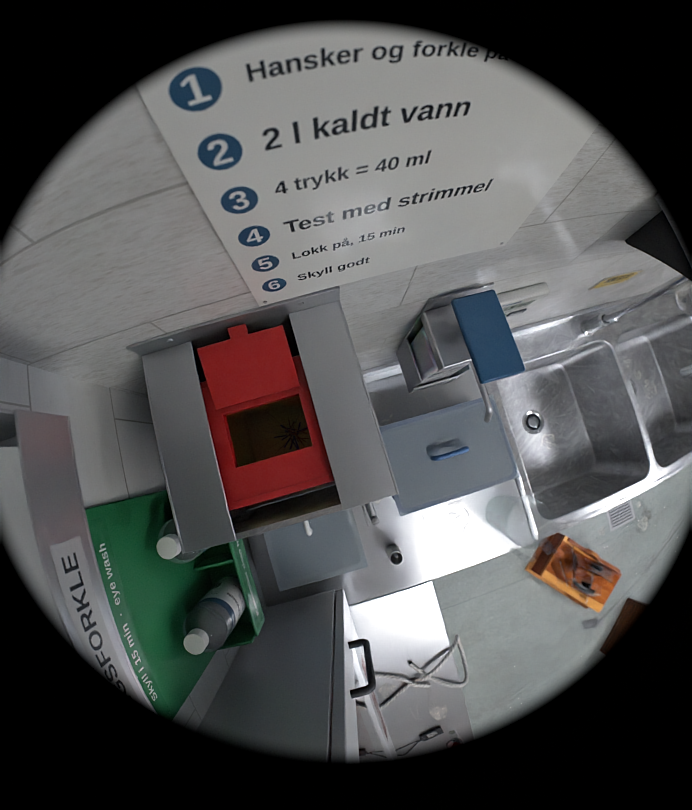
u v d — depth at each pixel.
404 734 0.761
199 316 0.345
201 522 0.353
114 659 0.183
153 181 0.171
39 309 0.238
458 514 0.867
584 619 1.623
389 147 0.193
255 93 0.137
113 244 0.206
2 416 0.173
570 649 1.592
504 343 0.447
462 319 0.453
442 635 0.814
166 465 0.363
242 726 0.369
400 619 0.821
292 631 0.627
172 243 0.226
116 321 0.300
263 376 0.382
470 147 0.207
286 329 0.439
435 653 0.805
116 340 0.336
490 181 0.249
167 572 0.458
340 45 0.122
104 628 0.189
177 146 0.152
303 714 0.382
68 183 0.147
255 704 0.419
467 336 0.449
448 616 1.637
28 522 0.164
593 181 0.278
